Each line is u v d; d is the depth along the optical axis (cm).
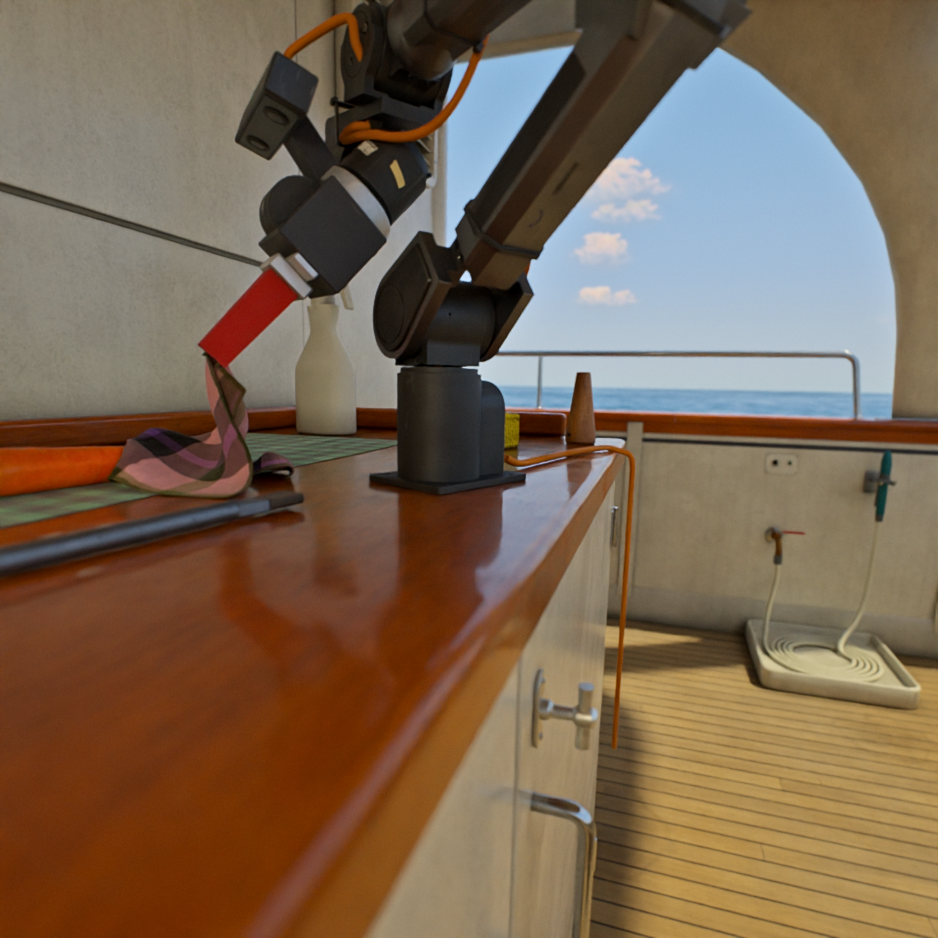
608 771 150.9
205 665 15.7
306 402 85.5
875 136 176.9
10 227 56.8
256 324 44.4
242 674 15.2
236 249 86.3
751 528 230.4
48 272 60.7
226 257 85.3
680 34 25.8
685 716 176.8
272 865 9.3
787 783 146.7
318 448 67.3
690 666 208.9
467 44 40.1
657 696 188.2
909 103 170.5
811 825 132.4
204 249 80.8
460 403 42.2
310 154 43.4
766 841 127.6
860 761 155.7
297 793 10.8
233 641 17.2
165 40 71.6
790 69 174.5
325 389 83.5
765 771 151.4
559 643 42.6
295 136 42.5
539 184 31.9
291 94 37.5
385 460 58.4
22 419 58.2
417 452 42.6
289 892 9.0
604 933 105.4
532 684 33.3
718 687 194.3
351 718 13.3
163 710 13.5
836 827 131.7
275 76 36.9
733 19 27.1
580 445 76.6
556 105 29.5
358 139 45.4
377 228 44.4
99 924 8.1
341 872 10.1
